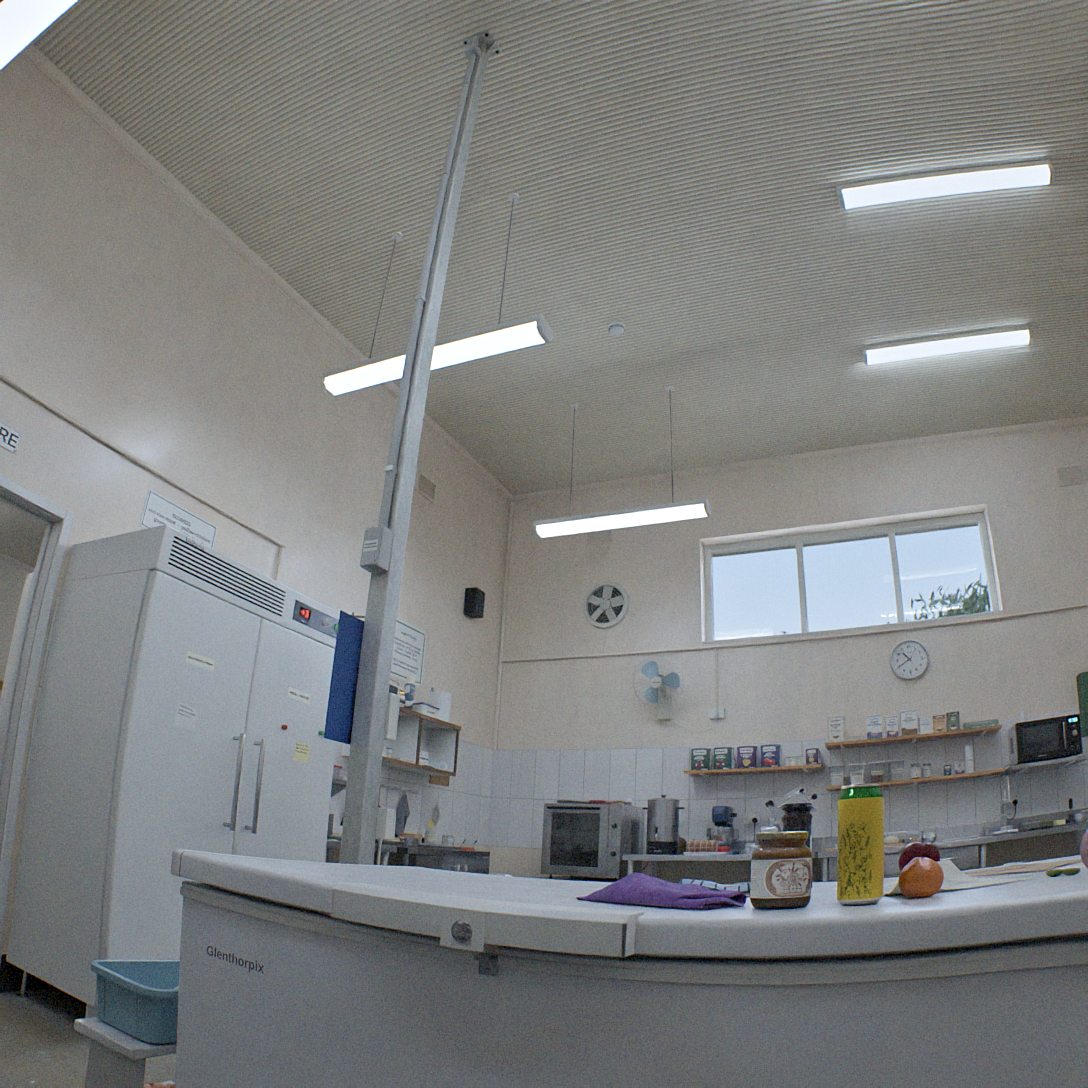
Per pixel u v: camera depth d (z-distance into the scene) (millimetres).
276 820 2994
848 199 3537
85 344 3112
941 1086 580
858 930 676
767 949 707
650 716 5921
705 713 5750
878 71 2844
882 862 806
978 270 3962
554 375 5379
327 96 3183
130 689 2449
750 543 6300
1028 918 602
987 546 5428
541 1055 762
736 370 5192
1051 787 4411
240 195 3774
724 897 891
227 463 3980
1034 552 5094
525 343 3386
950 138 3119
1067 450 5230
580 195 3806
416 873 1425
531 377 5415
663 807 5091
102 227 3192
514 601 6830
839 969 678
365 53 2958
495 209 3922
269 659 3125
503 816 6073
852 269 4128
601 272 4362
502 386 5539
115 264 3282
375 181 3727
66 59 2774
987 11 2428
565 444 6279
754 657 5761
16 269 2723
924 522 5729
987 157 3173
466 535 6395
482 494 6745
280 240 4134
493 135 3444
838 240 3929
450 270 4391
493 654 6576
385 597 1911
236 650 2952
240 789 2841
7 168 2641
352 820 1701
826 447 6070
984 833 4495
